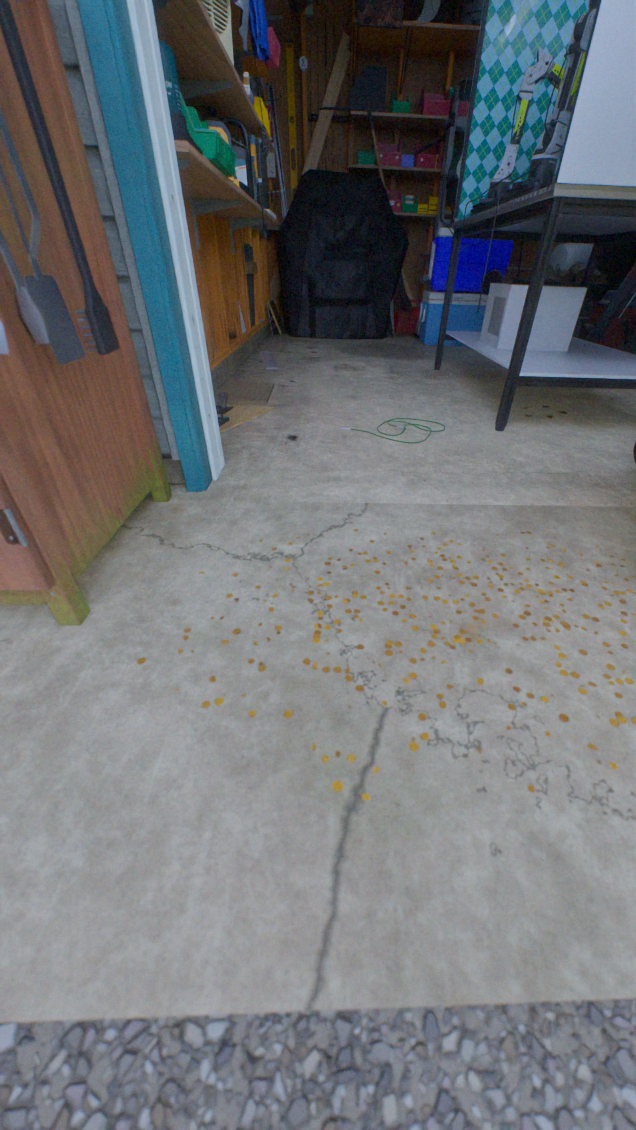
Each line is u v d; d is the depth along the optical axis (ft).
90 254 2.588
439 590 2.812
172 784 1.710
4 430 1.916
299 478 4.232
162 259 2.873
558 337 6.786
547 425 6.022
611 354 6.796
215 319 7.566
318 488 4.054
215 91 5.305
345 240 11.505
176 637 2.382
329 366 9.136
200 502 3.738
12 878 1.435
